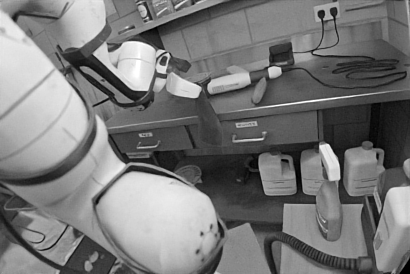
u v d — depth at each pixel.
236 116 0.797
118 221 0.217
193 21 1.255
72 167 0.172
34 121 0.152
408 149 0.872
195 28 1.274
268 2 1.069
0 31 0.135
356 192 1.010
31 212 2.301
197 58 1.375
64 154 0.171
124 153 1.240
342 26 1.004
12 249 1.826
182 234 0.195
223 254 0.530
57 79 0.177
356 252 0.495
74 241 1.711
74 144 0.177
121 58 0.515
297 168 1.337
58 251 1.658
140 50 0.512
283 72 0.958
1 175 0.146
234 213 1.211
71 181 0.182
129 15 1.364
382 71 0.676
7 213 2.449
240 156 1.628
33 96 0.151
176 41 1.359
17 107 0.142
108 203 0.238
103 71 0.391
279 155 1.126
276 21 1.106
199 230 0.204
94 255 1.515
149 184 0.239
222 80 0.933
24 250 1.774
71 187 0.187
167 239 0.190
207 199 0.239
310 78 0.814
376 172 0.933
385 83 0.599
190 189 0.237
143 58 0.514
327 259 0.470
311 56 1.024
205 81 0.941
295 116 0.731
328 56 0.950
